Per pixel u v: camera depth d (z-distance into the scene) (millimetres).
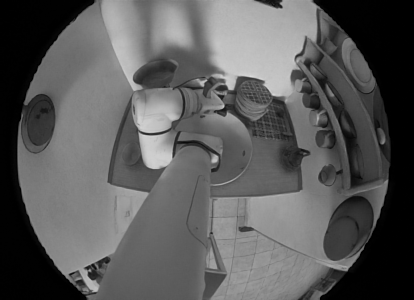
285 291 680
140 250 58
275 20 194
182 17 250
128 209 654
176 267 55
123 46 333
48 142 127
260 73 525
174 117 318
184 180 150
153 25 267
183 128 578
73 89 200
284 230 574
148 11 183
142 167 543
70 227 170
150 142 307
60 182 184
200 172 186
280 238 582
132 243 62
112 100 478
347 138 210
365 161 118
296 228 469
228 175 515
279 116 649
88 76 254
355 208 110
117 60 399
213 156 314
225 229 1245
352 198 155
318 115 324
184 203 116
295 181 545
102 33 181
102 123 436
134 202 751
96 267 243
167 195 120
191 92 323
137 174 531
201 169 195
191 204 120
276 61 418
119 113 569
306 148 514
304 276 761
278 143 609
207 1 171
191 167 184
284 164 542
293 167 513
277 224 675
